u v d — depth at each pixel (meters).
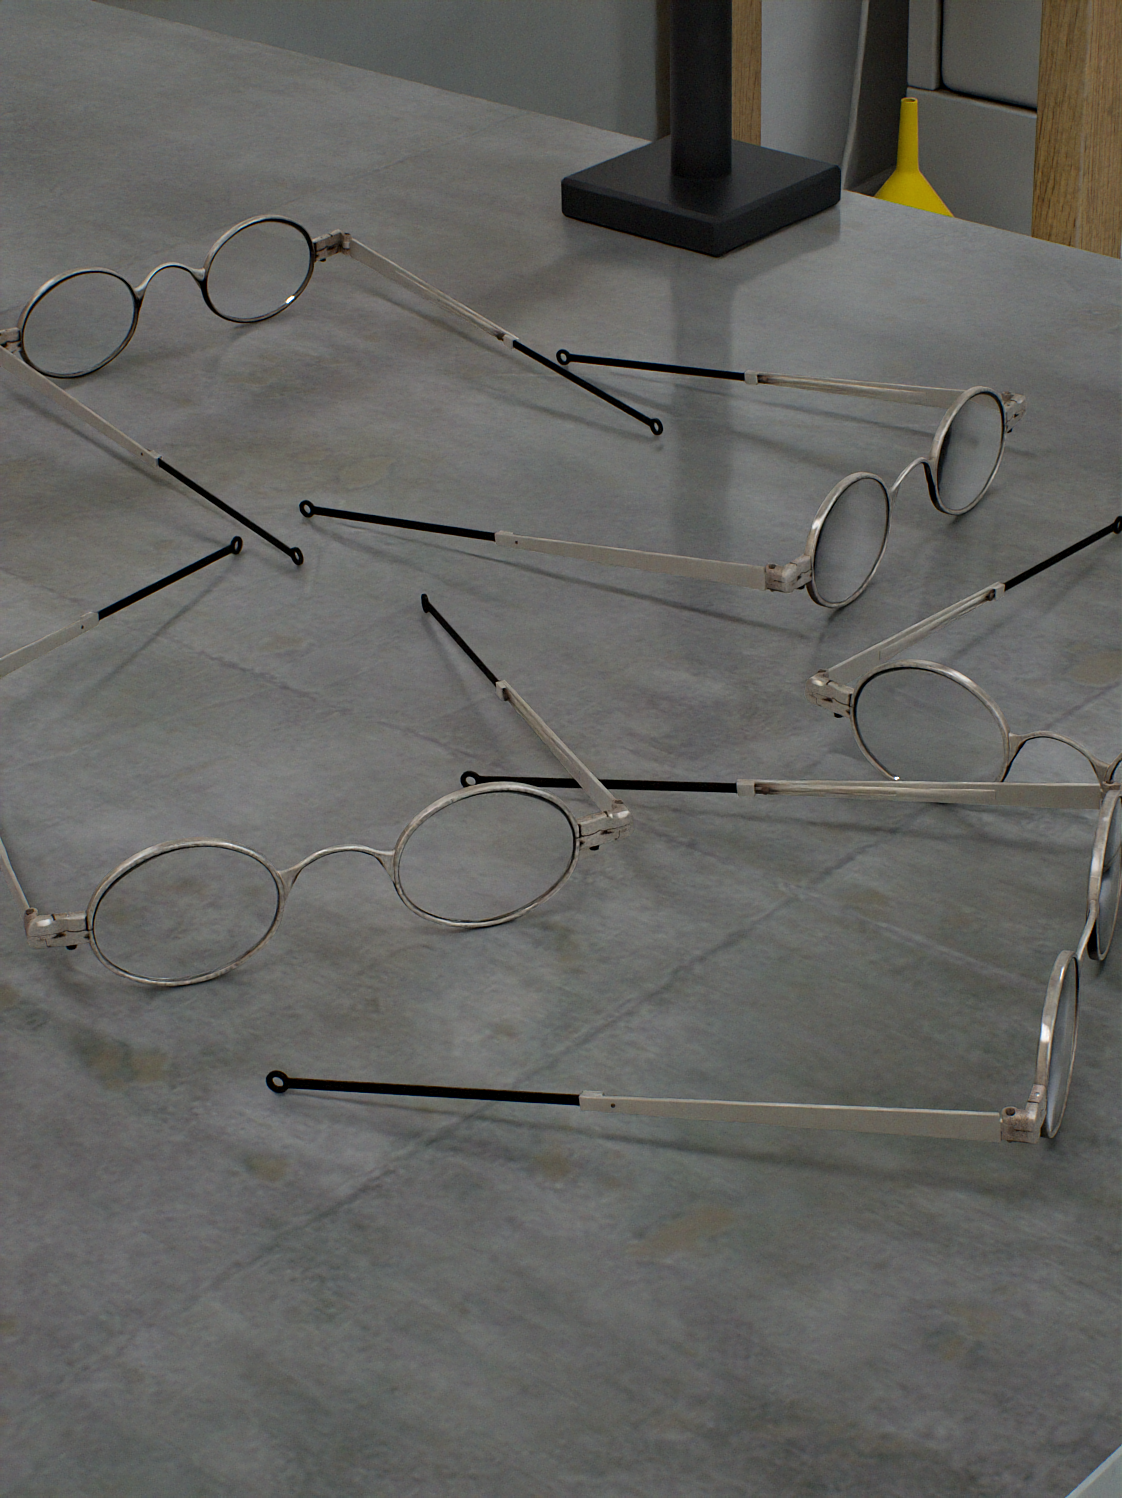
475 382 0.873
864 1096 0.583
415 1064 0.595
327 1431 0.508
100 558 0.783
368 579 0.770
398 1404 0.513
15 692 0.724
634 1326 0.529
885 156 3.115
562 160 1.029
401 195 1.003
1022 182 2.912
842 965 0.621
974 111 2.916
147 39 1.150
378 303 0.925
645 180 0.975
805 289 0.928
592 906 0.641
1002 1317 0.529
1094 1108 0.579
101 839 0.667
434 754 0.696
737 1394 0.514
